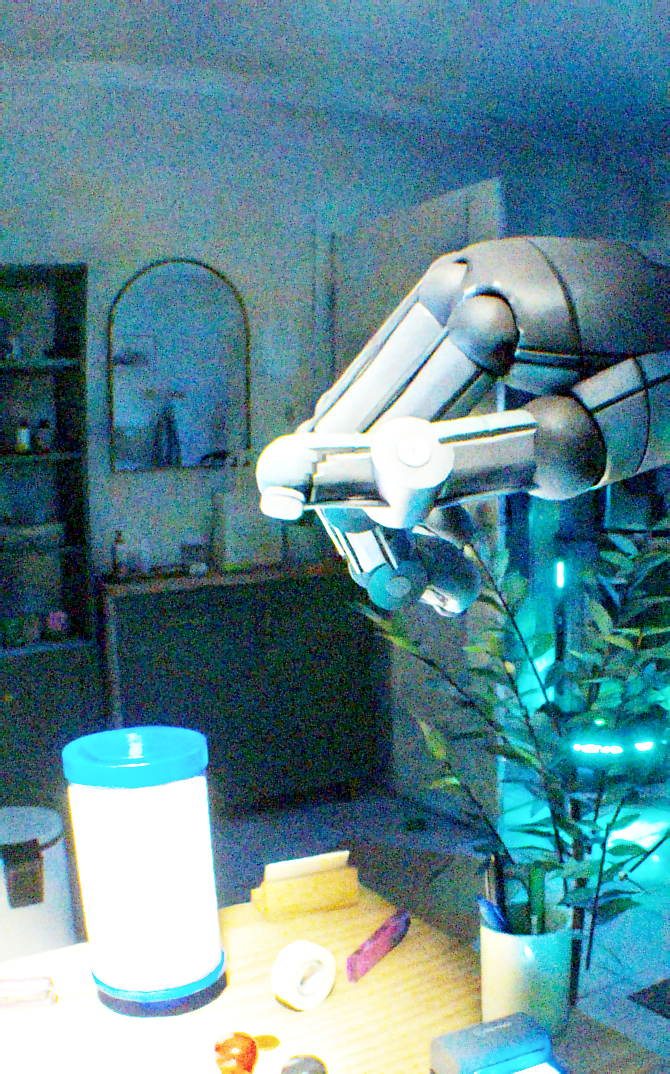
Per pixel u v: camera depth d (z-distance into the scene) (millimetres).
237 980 919
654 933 2730
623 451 261
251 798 3472
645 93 3534
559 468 256
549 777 1112
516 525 4584
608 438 258
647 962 2569
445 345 255
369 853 3271
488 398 3103
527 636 4644
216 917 869
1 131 2819
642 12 2741
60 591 3305
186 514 3566
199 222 3340
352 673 3629
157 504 3492
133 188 3162
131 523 3449
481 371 256
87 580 3062
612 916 1112
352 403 282
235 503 3482
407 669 3679
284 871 1040
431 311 269
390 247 3380
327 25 2830
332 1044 818
